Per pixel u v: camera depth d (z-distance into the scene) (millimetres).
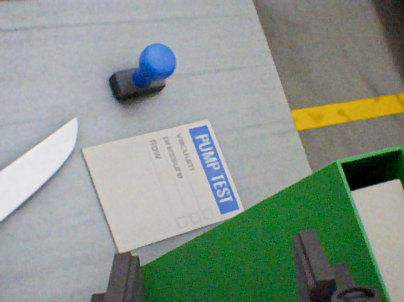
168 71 807
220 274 664
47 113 801
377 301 213
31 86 803
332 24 2283
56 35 834
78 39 844
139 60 810
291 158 924
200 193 850
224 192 865
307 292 230
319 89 2183
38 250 753
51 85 813
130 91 837
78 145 806
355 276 535
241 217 628
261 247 613
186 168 852
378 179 585
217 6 944
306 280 229
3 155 767
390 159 573
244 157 894
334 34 2274
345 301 218
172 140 855
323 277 224
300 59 2185
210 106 895
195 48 911
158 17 901
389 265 537
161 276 744
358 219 525
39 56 817
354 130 2194
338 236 542
